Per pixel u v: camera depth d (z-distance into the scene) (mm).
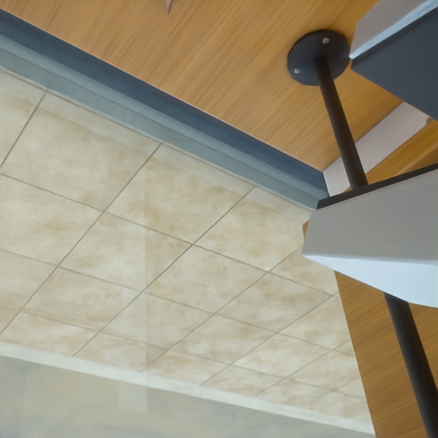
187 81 658
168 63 637
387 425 522
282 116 709
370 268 66
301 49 630
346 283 618
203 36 615
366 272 70
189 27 606
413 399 509
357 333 584
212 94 675
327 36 621
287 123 718
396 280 68
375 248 61
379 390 541
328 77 614
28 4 572
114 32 603
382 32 77
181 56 632
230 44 625
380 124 729
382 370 545
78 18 588
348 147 548
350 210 68
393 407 523
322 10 603
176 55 631
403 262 56
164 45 620
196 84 662
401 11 75
